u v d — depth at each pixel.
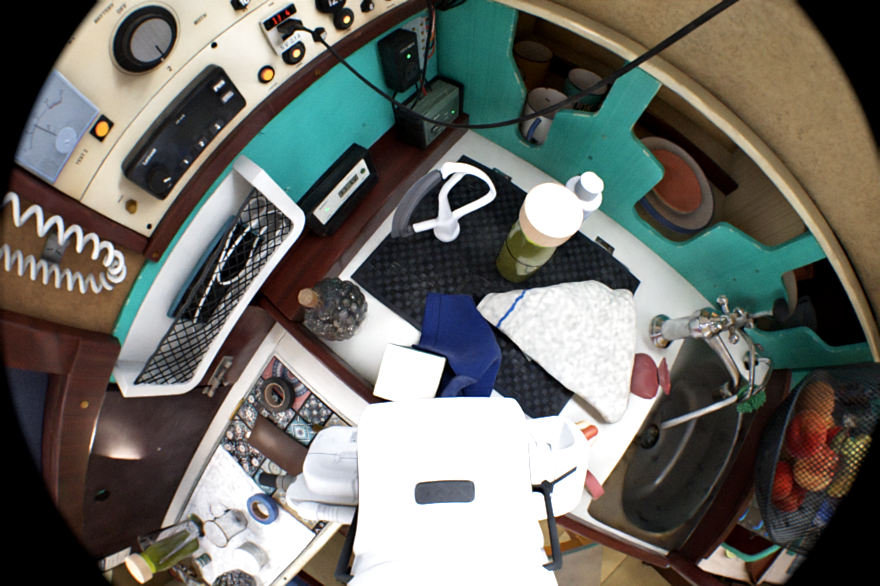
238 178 0.263
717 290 0.411
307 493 0.147
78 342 0.140
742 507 0.279
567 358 0.408
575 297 0.421
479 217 0.488
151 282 0.222
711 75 0.192
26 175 0.051
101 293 0.168
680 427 0.530
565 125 0.384
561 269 0.466
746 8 0.097
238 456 0.430
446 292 0.460
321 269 0.428
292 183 0.345
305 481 0.159
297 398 0.459
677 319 0.390
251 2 0.136
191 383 0.297
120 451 0.223
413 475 0.094
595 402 0.393
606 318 0.403
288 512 0.407
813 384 0.189
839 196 0.138
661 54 0.218
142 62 0.089
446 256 0.473
